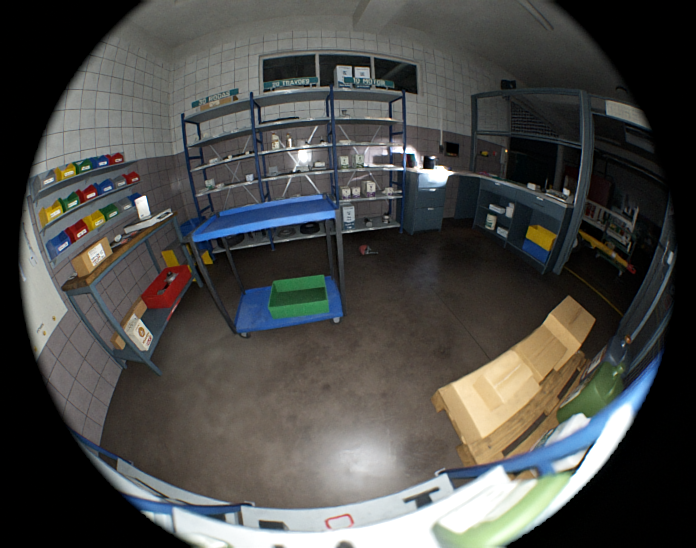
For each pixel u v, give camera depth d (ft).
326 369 3.488
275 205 4.101
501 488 0.361
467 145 9.026
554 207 4.434
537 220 6.685
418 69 6.671
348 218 8.360
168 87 4.114
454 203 10.744
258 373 3.320
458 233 8.949
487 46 4.705
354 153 8.284
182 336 3.885
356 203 9.510
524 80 6.426
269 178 6.681
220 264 7.241
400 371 3.352
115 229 3.078
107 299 2.539
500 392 1.570
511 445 1.471
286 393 2.991
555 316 2.284
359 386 3.141
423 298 5.157
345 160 7.131
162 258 5.546
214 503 0.698
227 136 5.790
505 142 9.264
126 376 2.240
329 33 4.972
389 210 9.921
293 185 8.404
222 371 3.233
